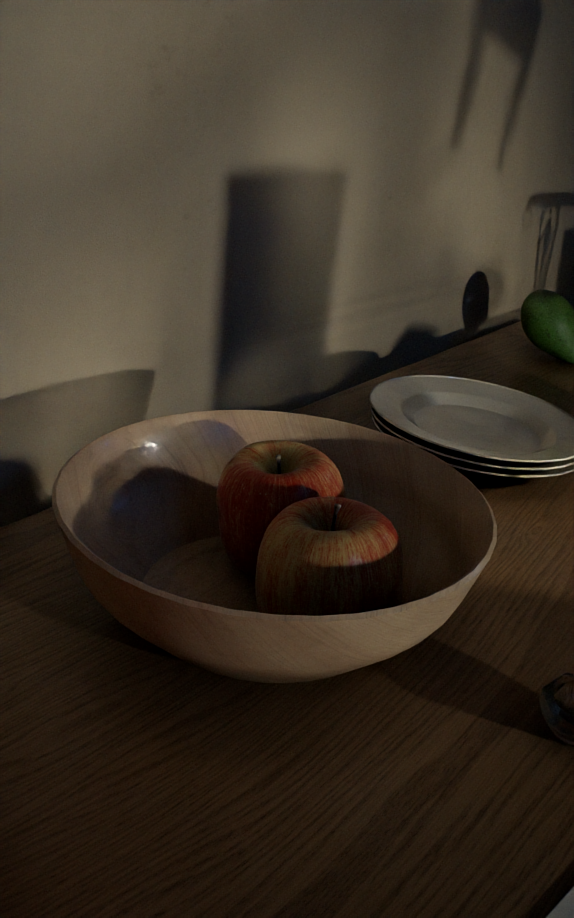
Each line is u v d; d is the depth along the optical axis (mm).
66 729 378
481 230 1084
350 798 355
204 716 397
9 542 524
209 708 403
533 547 576
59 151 535
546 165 1206
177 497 532
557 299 978
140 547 497
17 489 601
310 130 738
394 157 862
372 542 408
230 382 762
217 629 357
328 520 439
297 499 464
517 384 904
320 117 743
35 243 546
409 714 410
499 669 448
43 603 469
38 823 323
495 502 636
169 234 643
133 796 344
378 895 305
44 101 511
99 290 605
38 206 538
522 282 1255
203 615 353
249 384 786
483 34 936
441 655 457
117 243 604
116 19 530
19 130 504
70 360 605
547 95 1139
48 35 494
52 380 597
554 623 492
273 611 420
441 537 489
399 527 517
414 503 517
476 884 311
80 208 566
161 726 388
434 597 371
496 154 1056
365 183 834
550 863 321
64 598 476
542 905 299
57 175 541
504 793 360
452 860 323
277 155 713
